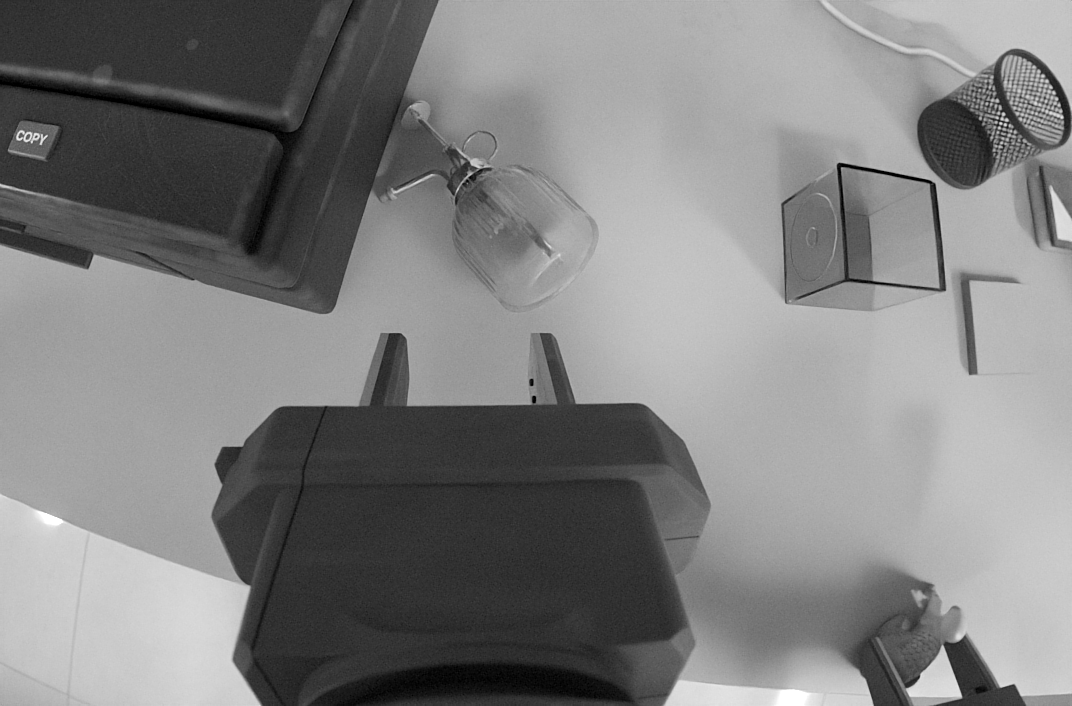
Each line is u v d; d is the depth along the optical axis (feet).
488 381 1.217
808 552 1.252
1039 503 1.347
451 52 1.296
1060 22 1.271
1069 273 1.450
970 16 1.406
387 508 0.377
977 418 1.348
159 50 0.725
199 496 1.118
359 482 0.391
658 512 0.441
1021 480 1.346
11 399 1.083
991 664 1.276
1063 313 1.429
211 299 1.169
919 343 1.349
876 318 1.341
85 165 0.707
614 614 0.323
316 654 0.285
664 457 0.429
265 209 0.789
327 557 0.339
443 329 1.219
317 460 0.396
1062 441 1.379
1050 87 1.527
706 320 1.287
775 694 3.627
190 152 0.727
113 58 0.716
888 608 1.260
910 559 1.280
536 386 0.612
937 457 1.320
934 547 1.292
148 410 1.125
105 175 0.709
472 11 1.315
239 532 0.407
